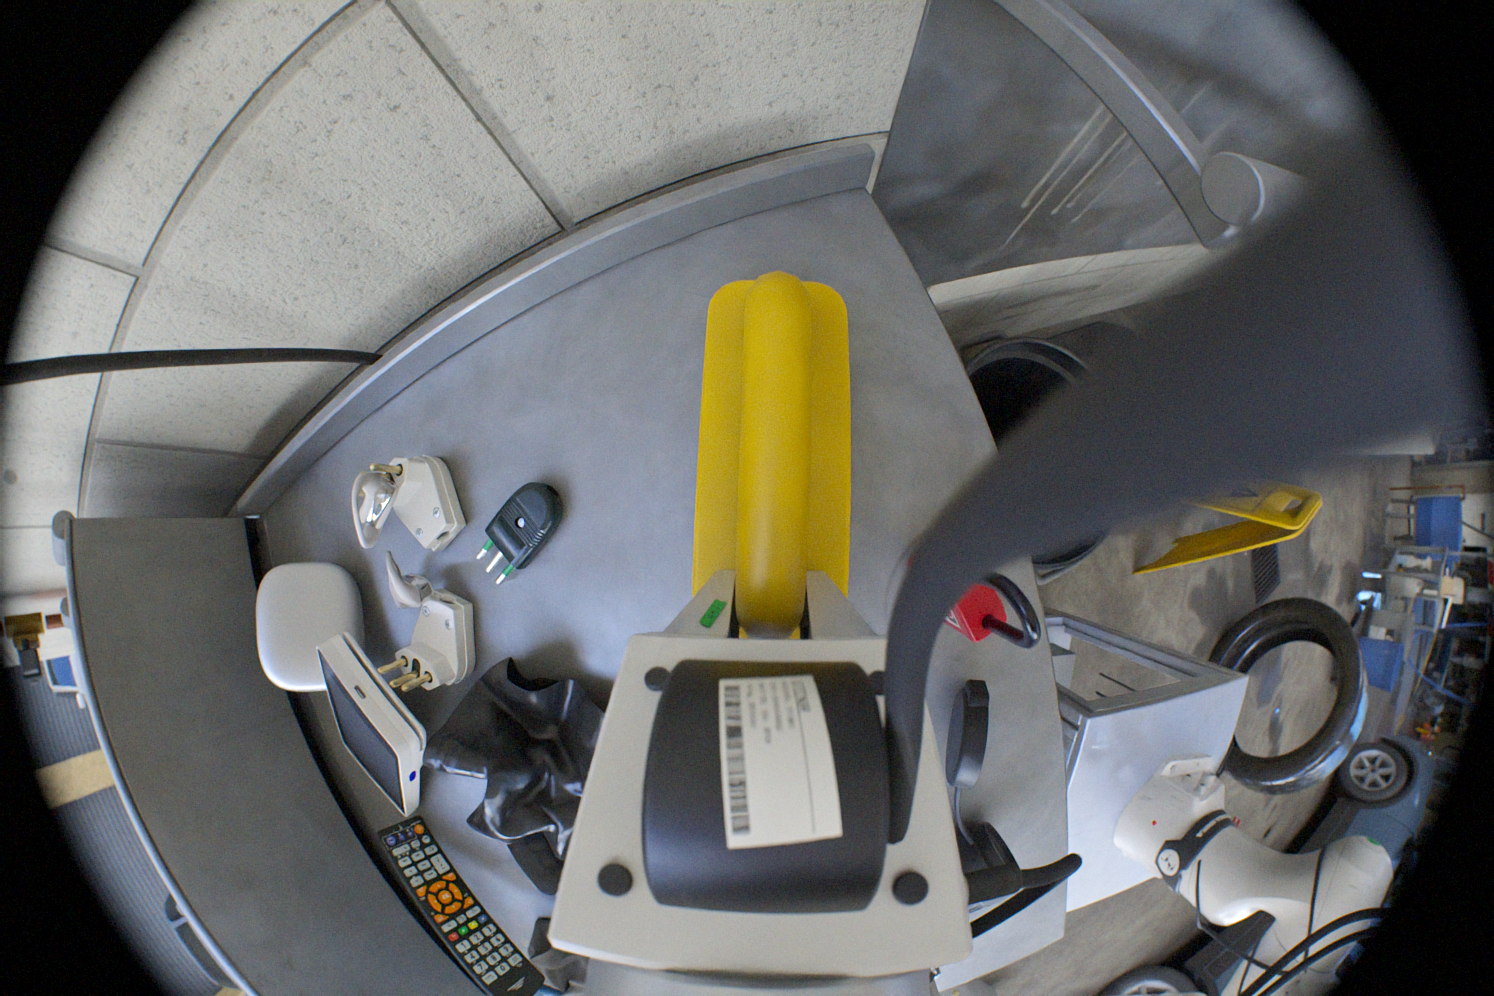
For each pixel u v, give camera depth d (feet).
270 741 0.569
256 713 0.562
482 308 0.627
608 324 0.691
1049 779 0.640
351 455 0.734
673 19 0.360
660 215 0.595
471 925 0.558
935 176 0.913
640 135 0.594
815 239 0.667
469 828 0.722
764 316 0.376
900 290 0.658
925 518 0.659
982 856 0.526
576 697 0.662
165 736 0.276
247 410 0.633
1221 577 3.081
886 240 0.659
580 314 0.694
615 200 0.749
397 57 0.230
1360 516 2.650
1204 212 0.244
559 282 0.664
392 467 0.587
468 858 0.725
